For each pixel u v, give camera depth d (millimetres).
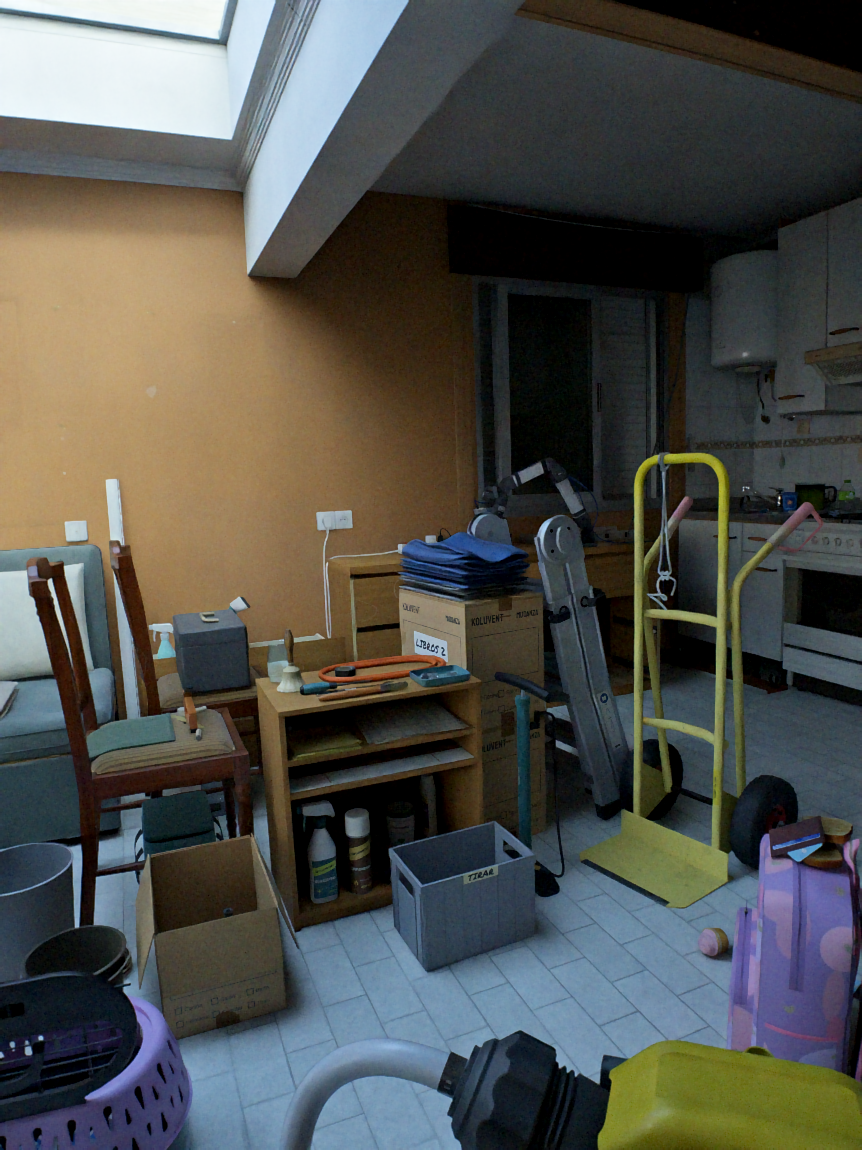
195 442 3162
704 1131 419
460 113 2628
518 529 3821
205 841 1956
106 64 2561
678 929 1776
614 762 2378
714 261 4120
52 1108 994
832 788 2510
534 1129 467
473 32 1454
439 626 2200
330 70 1826
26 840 2230
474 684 1932
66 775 2256
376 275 3384
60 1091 994
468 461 3655
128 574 2177
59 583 2039
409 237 3424
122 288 2982
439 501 3633
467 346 3584
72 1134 1235
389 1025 1495
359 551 3503
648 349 4189
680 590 4248
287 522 3355
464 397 3608
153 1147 1055
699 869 2033
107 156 2836
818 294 3478
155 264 3019
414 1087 1334
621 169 3175
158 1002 1579
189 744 1892
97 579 2887
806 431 4014
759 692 3621
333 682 1899
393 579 3104
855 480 3772
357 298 3363
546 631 3916
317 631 3467
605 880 2010
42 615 1660
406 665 2127
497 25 1432
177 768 1823
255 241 2932
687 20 1456
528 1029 1469
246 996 1515
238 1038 1469
